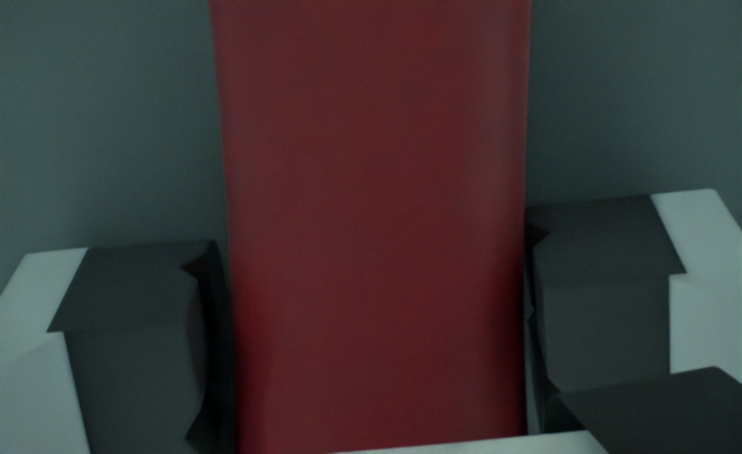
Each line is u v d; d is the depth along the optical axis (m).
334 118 0.086
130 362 0.089
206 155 0.108
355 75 0.085
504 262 0.091
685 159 0.108
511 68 0.089
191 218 0.109
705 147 0.108
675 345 0.087
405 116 0.086
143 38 0.106
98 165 0.108
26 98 0.107
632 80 0.107
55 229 0.109
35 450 0.086
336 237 0.087
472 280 0.089
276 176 0.088
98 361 0.089
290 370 0.090
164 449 0.091
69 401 0.089
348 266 0.088
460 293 0.089
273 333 0.090
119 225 0.109
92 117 0.107
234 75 0.089
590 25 0.106
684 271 0.086
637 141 0.108
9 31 0.105
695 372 0.057
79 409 0.090
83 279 0.096
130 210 0.109
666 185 0.108
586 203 0.099
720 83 0.107
